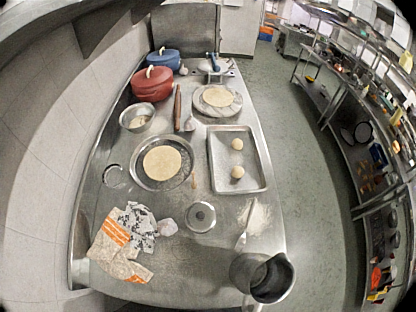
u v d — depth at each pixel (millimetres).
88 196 433
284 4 4582
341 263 884
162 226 407
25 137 203
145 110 688
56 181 319
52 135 304
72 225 336
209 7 757
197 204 416
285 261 242
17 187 171
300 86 2473
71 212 369
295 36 2667
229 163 570
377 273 479
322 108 1801
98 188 499
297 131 1814
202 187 521
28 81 177
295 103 2149
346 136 1479
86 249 364
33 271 137
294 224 1201
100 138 520
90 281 319
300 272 941
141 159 578
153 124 678
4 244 82
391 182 1284
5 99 117
